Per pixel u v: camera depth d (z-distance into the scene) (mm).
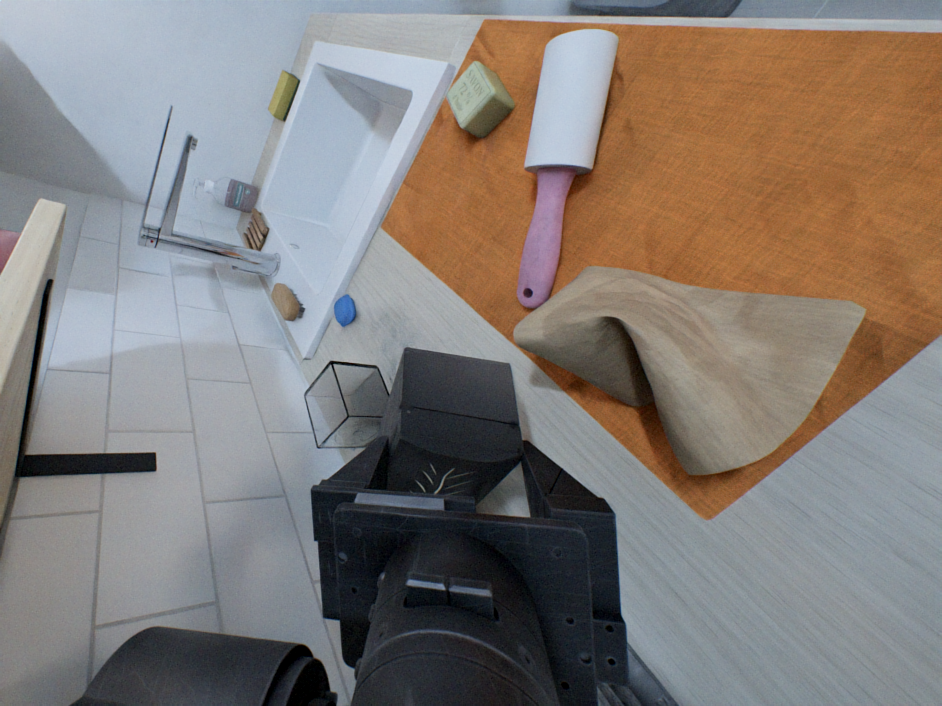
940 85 213
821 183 242
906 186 216
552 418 352
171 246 753
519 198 414
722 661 244
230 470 504
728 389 208
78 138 968
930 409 200
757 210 264
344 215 1052
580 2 1128
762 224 261
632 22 350
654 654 271
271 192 1005
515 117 435
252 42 989
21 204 860
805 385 214
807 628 220
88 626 327
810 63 255
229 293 878
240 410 597
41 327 327
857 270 226
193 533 422
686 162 300
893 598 200
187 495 454
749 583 241
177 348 657
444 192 506
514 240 411
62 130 948
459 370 284
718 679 245
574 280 317
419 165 554
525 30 443
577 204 363
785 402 216
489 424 258
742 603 242
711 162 288
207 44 959
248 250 830
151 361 608
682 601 264
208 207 1164
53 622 320
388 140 943
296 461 559
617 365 264
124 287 739
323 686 135
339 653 383
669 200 305
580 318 248
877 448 211
